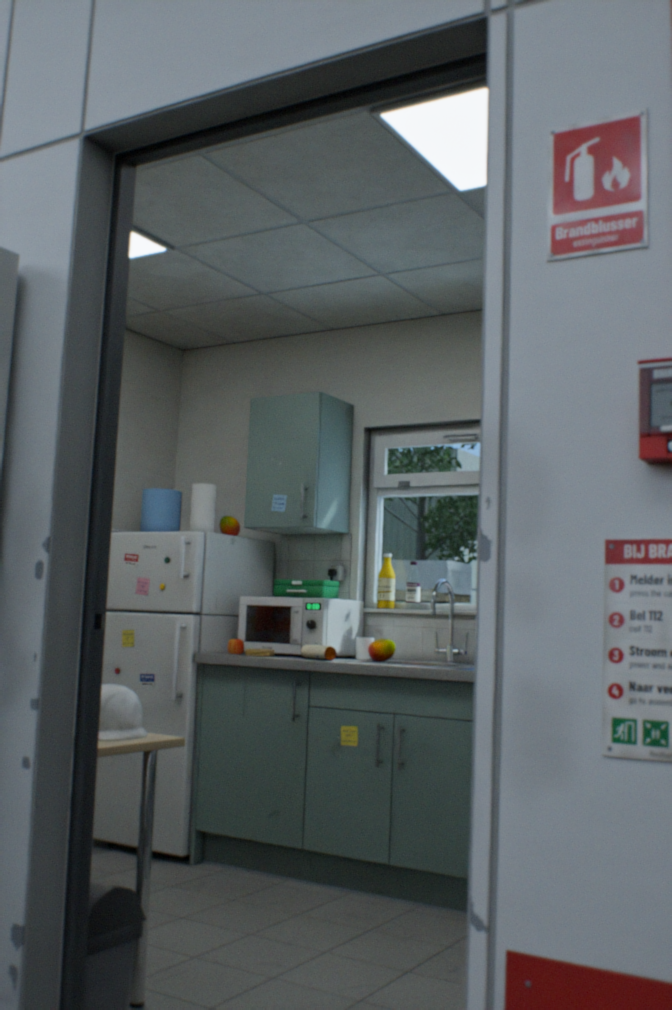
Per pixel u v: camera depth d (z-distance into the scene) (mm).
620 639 1361
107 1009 2136
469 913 1433
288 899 3814
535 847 1391
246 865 4214
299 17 1789
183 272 4189
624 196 1432
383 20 1693
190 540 4430
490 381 1511
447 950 3276
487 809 1433
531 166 1518
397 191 3319
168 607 4451
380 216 3531
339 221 3590
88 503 2047
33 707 1925
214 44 1889
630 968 1305
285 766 4096
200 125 1997
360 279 4193
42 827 1916
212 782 4275
